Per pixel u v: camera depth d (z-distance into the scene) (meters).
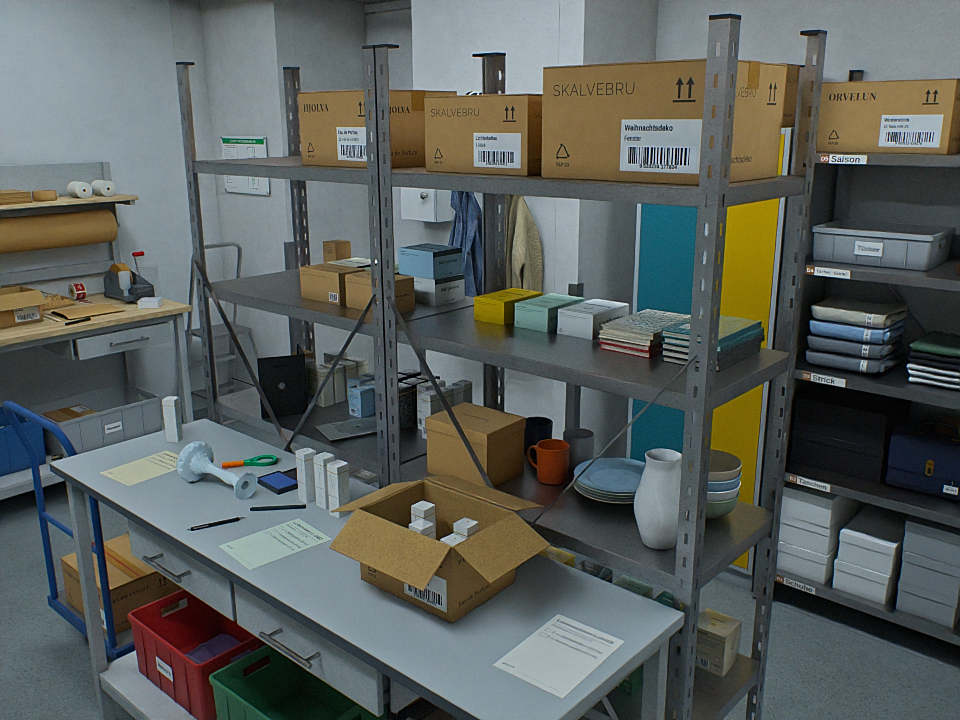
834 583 3.222
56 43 4.497
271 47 4.689
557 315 2.109
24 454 4.198
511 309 2.174
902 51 3.137
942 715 2.748
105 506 4.271
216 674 2.316
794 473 3.211
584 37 3.385
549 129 1.761
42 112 4.505
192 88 5.099
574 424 3.809
